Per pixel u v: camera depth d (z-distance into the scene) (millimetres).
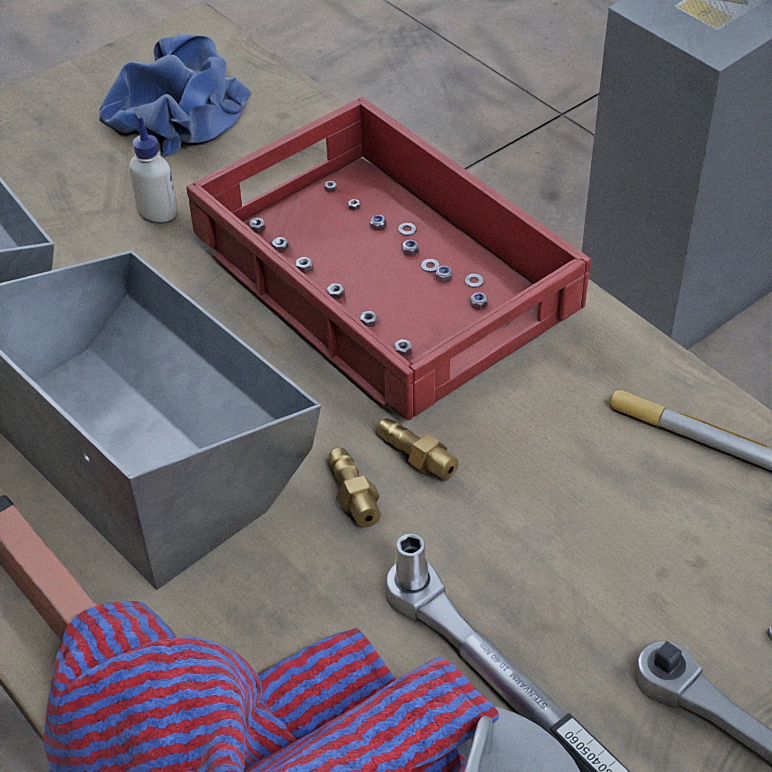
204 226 1246
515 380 1165
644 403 1123
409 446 1096
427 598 998
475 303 1202
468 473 1100
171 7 3000
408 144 1278
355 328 1111
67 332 1167
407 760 835
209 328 1119
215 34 1514
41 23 2968
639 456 1108
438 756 846
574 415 1138
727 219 2118
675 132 1983
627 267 2224
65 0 3026
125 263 1170
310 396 1056
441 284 1227
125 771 886
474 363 1146
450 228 1277
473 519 1069
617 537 1055
